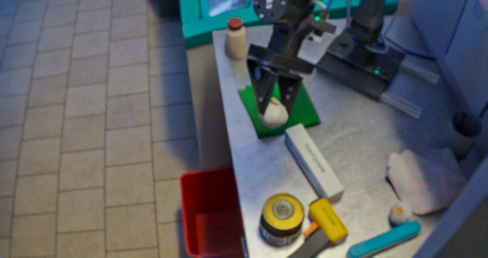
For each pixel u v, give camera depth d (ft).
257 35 4.355
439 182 3.245
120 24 8.798
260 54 2.643
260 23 4.572
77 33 8.680
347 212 3.275
